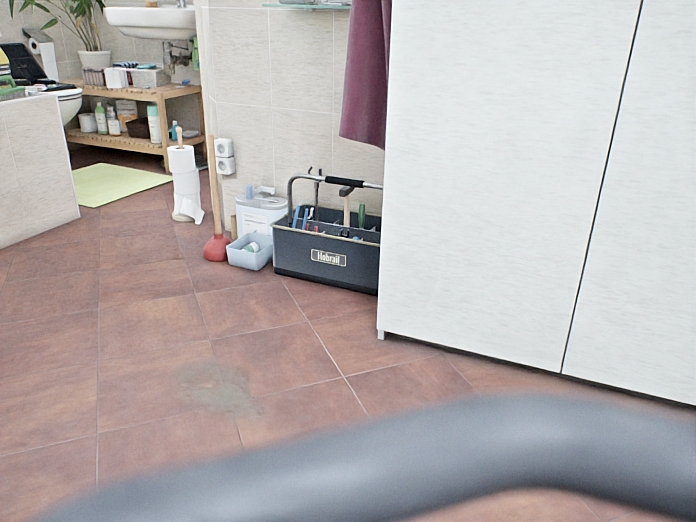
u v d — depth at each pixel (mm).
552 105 1198
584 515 1085
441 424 168
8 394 1382
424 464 160
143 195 2808
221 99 2163
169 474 152
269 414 1334
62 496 1103
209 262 2103
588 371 1398
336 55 1913
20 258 2103
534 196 1286
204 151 3441
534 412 173
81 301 1814
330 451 159
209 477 151
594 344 1365
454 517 1075
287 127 2095
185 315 1746
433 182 1371
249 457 156
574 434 168
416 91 1302
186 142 3253
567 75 1165
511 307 1415
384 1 1342
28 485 1126
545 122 1216
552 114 1205
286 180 2186
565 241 1297
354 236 1975
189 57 3268
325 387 1432
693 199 1159
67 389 1404
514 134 1252
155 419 1310
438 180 1364
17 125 2154
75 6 3450
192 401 1372
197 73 3373
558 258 1319
